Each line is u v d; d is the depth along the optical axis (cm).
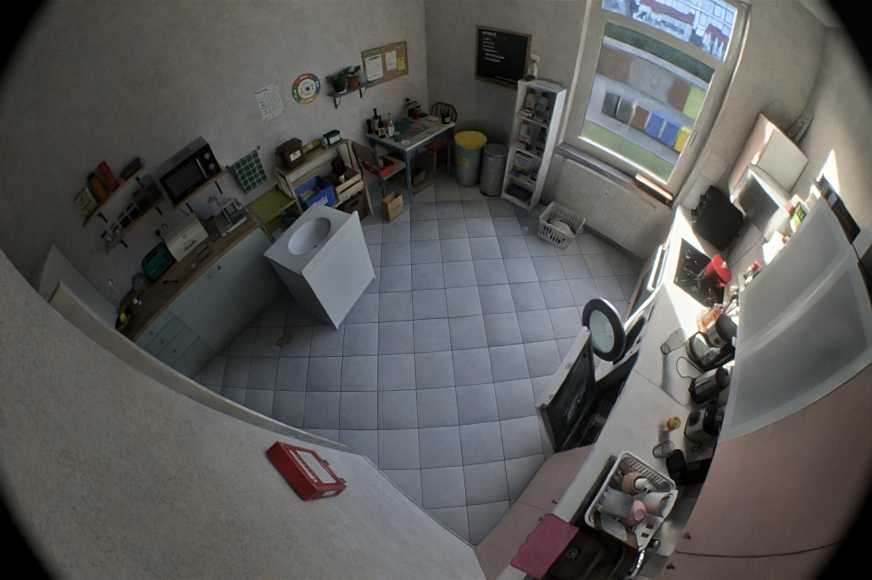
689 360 128.9
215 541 21.6
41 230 70.3
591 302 187.5
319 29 184.1
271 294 250.7
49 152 56.3
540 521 103.4
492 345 237.8
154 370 47.7
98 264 130.9
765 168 100.1
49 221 76.0
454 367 228.1
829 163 42.7
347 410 208.6
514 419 202.5
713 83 124.7
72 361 17.3
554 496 113.8
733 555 21.5
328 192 264.2
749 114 109.7
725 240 167.3
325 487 64.0
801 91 54.4
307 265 183.1
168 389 41.3
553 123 238.8
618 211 257.1
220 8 110.4
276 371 225.2
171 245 171.6
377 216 327.9
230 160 200.2
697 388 112.3
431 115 321.9
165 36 92.5
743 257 145.3
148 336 155.4
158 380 49.2
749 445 43.8
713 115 143.3
